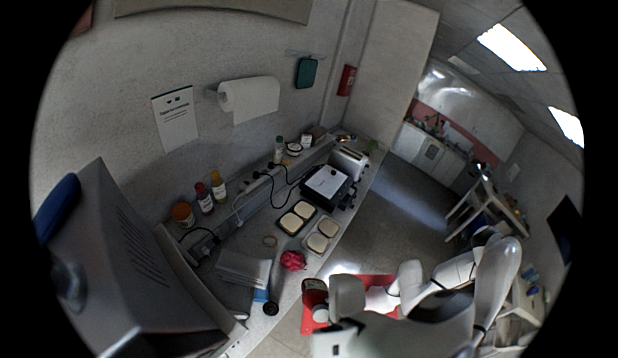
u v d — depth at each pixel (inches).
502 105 68.94
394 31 40.13
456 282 13.05
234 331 9.01
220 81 19.43
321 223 35.37
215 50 15.60
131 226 7.24
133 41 6.22
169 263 11.46
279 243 30.74
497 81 40.37
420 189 113.40
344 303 8.73
